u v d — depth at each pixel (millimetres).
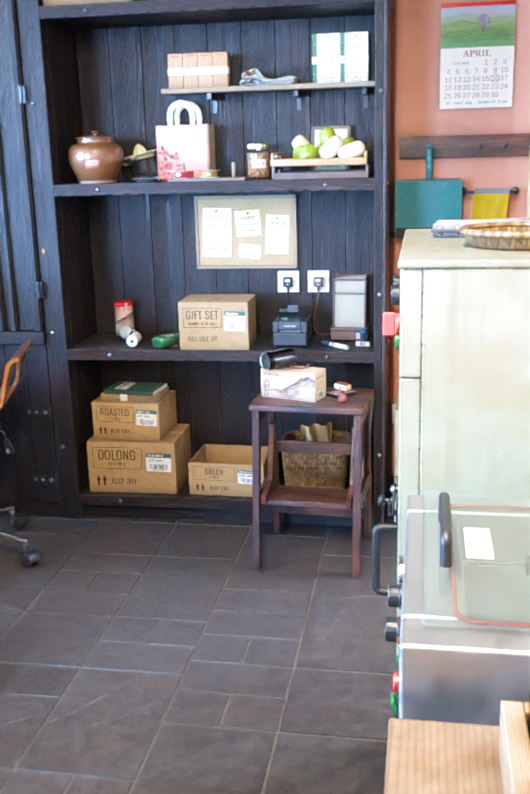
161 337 3502
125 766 2208
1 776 2184
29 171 3378
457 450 1547
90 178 3406
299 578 3146
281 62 3474
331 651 2685
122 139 3645
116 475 3685
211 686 2526
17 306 3528
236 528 3574
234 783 2138
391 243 3594
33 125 3340
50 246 3446
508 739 884
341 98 3472
